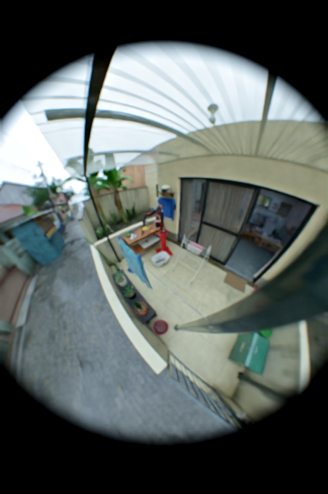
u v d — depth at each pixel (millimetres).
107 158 2476
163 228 2173
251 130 486
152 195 5229
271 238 2312
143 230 2266
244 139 629
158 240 2733
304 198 426
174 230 2926
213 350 792
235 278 1799
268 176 694
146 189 5193
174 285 1862
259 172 761
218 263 2255
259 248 2579
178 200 2276
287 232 3493
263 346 441
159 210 1721
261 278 1369
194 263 2335
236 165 949
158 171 2147
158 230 2493
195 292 1686
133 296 1150
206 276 1974
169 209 2481
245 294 1433
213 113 262
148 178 4691
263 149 543
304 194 408
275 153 461
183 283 1886
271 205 4777
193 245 1808
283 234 3392
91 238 1771
